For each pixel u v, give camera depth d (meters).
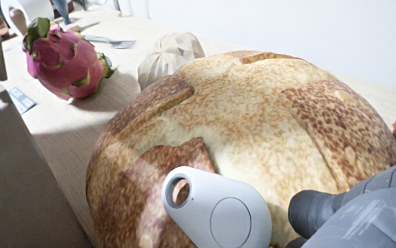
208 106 0.169
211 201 0.120
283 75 0.184
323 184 0.133
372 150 0.150
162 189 0.133
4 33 0.671
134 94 0.384
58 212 0.152
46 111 0.395
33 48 0.321
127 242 0.142
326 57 0.362
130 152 0.169
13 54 0.594
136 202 0.149
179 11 0.544
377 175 0.051
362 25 0.315
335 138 0.149
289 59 0.204
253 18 0.421
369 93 0.296
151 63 0.314
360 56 0.331
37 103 0.417
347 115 0.161
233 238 0.112
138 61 0.456
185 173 0.130
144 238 0.137
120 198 0.157
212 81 0.190
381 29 0.302
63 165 0.305
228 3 0.444
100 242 0.163
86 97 0.403
